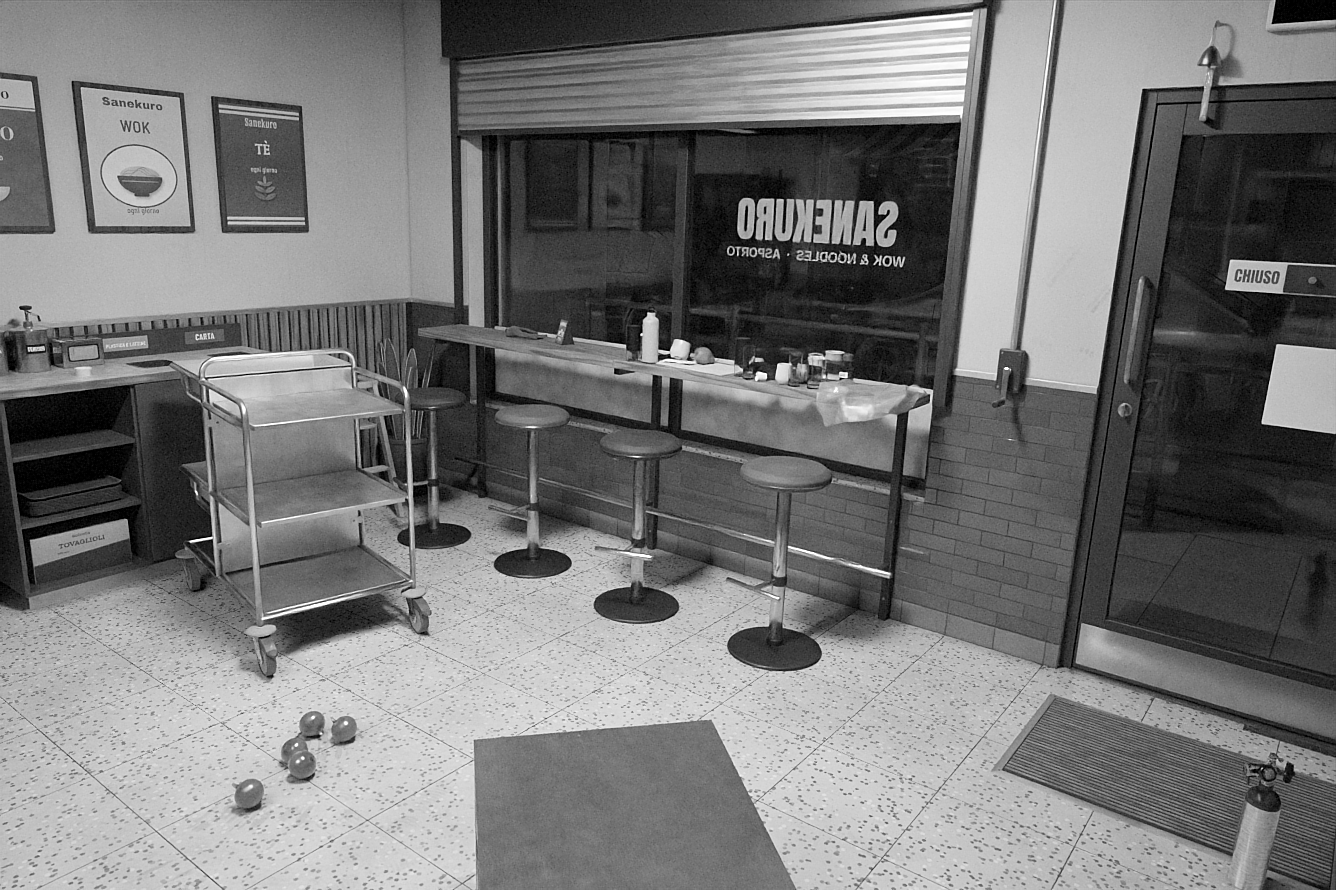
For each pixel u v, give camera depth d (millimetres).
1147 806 2853
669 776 2176
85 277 4292
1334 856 2654
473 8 4864
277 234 4987
